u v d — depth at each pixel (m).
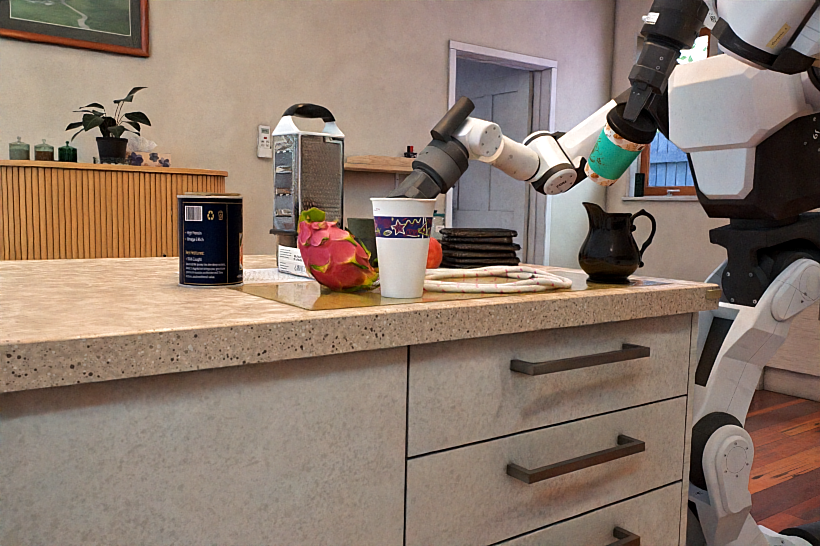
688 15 1.141
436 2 4.333
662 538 1.133
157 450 0.650
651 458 1.097
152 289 0.902
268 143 3.757
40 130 3.156
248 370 0.695
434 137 1.356
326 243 0.877
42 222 2.786
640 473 1.084
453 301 0.846
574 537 1.007
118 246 2.959
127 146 3.373
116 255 2.954
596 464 0.957
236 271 0.946
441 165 1.328
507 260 1.304
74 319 0.661
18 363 0.560
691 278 4.856
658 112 1.460
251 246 3.780
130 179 2.959
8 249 2.776
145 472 0.646
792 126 1.195
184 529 0.672
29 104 3.123
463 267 1.294
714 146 1.287
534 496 0.951
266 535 0.723
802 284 1.288
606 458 0.969
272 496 0.723
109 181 2.912
